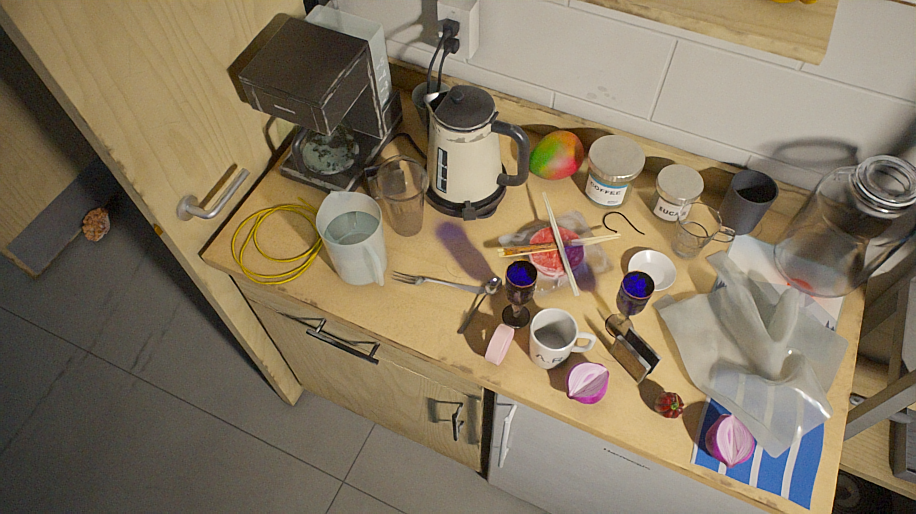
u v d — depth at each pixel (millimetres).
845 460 1422
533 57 1275
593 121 1342
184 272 2293
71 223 2330
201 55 1093
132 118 1005
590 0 866
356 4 1373
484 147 1176
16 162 2046
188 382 2072
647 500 1315
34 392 2062
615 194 1257
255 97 1147
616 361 1129
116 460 1943
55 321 2197
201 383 2070
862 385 1513
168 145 1098
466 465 1827
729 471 1024
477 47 1307
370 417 1878
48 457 1951
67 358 2123
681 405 1043
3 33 1862
